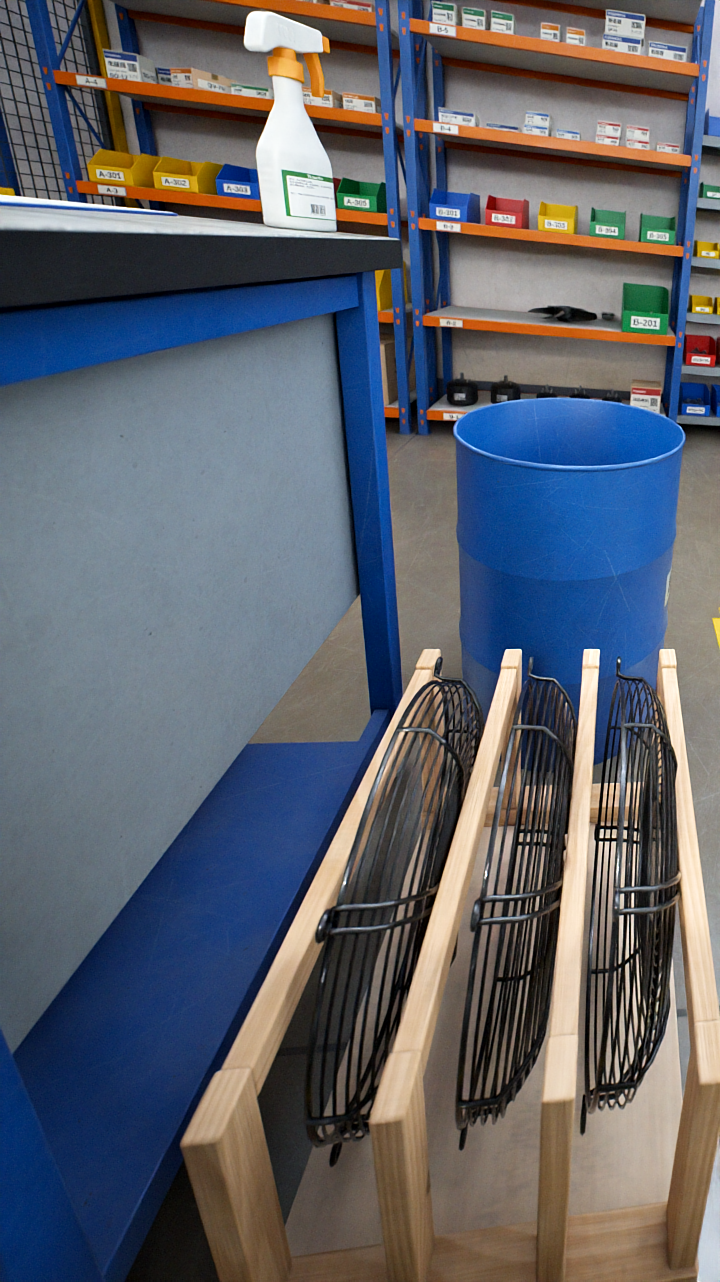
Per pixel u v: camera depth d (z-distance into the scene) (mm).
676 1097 635
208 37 2498
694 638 1461
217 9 2270
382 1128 395
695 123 2418
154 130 2575
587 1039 654
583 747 707
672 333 2777
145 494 476
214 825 739
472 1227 538
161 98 2357
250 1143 416
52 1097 505
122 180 2229
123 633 462
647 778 827
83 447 418
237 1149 400
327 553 794
